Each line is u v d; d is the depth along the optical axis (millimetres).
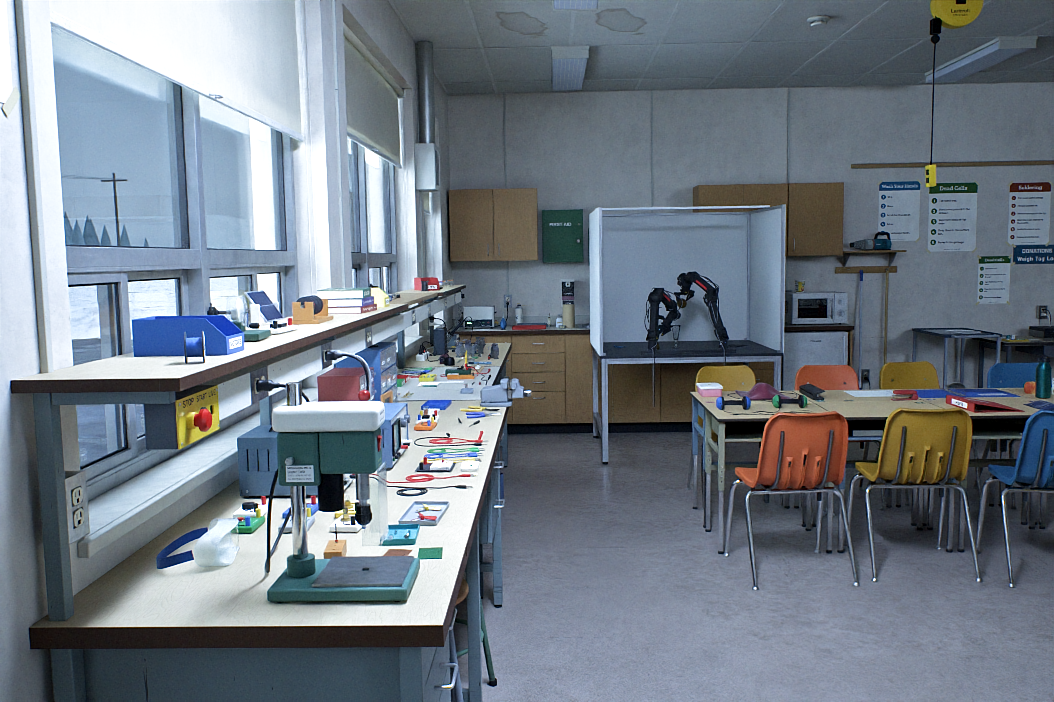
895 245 8074
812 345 7577
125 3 2101
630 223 7435
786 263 8099
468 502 2267
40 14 1590
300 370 2306
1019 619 3716
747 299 7475
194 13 2511
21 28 1517
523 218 7817
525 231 7828
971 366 8165
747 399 4704
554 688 3187
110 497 2012
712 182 8058
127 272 2269
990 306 8108
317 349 2477
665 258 7462
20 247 1521
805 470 4112
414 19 5511
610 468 6477
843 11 5486
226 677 1594
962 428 4121
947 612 3800
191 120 2600
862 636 3576
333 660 1586
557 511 5404
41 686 1565
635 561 4498
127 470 2169
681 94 7988
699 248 7454
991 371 5656
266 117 3113
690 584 4171
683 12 5452
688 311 7505
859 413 4563
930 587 4085
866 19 5670
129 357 1816
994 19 5735
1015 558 4450
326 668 1588
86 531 1636
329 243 3652
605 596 4041
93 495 2007
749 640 3556
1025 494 4191
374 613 1565
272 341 2127
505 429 6529
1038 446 4042
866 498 4289
